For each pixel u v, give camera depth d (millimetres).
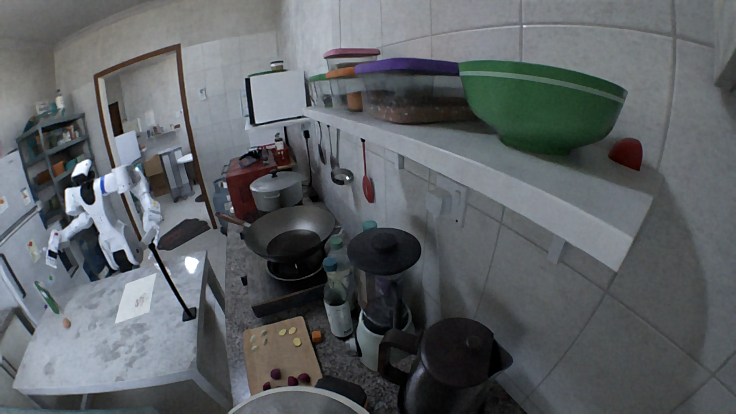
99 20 1028
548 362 332
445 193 479
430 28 400
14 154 437
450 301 577
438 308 634
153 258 2201
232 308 809
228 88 2209
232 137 2453
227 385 1159
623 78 163
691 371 109
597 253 86
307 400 289
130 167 971
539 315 345
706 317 105
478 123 284
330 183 1309
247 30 2018
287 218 997
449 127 251
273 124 1193
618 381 208
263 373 583
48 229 891
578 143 145
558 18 200
